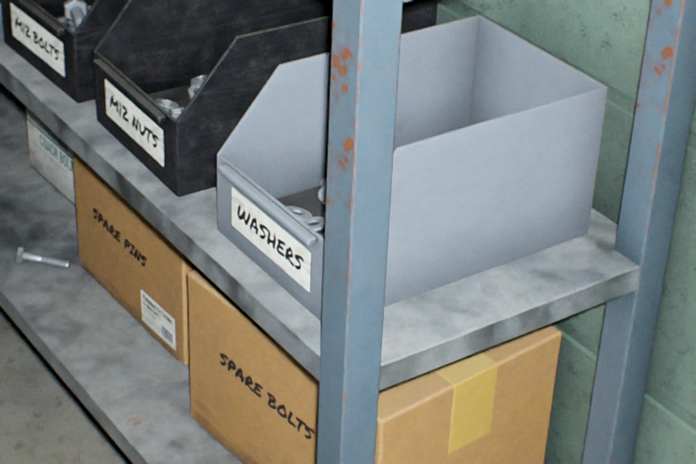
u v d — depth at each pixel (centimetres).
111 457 181.2
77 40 129.6
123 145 126.3
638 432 124.3
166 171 120.1
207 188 120.6
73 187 170.8
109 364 147.2
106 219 152.4
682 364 117.6
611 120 117.0
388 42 88.8
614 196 119.0
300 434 125.8
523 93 118.6
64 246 165.0
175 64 131.5
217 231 115.4
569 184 113.1
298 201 116.1
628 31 112.7
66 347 149.3
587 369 127.8
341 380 100.4
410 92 120.2
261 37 116.7
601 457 123.6
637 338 117.4
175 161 118.1
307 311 106.7
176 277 143.1
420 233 106.2
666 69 105.5
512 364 124.1
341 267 96.4
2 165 179.7
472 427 124.1
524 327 108.7
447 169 104.9
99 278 158.6
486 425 125.4
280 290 108.8
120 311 154.9
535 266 112.9
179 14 129.4
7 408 188.3
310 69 113.3
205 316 132.4
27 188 175.3
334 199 94.8
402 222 104.7
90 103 132.7
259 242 110.2
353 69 88.9
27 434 184.2
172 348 148.4
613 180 118.6
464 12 129.2
